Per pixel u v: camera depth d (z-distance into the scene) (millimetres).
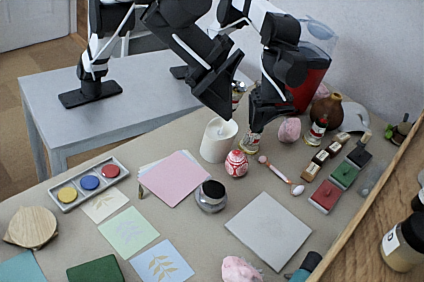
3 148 1796
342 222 774
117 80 1107
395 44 1097
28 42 2582
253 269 571
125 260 592
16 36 2465
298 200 797
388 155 1024
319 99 1026
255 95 802
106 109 987
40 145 1198
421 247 252
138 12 1835
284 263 651
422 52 1042
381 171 928
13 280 510
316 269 261
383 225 320
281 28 687
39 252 561
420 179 380
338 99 965
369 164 966
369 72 1206
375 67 1182
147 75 1167
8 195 1588
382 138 1090
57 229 604
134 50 1818
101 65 877
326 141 1002
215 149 795
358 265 278
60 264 556
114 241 614
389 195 356
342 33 1221
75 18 2841
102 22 674
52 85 1014
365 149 1018
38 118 895
